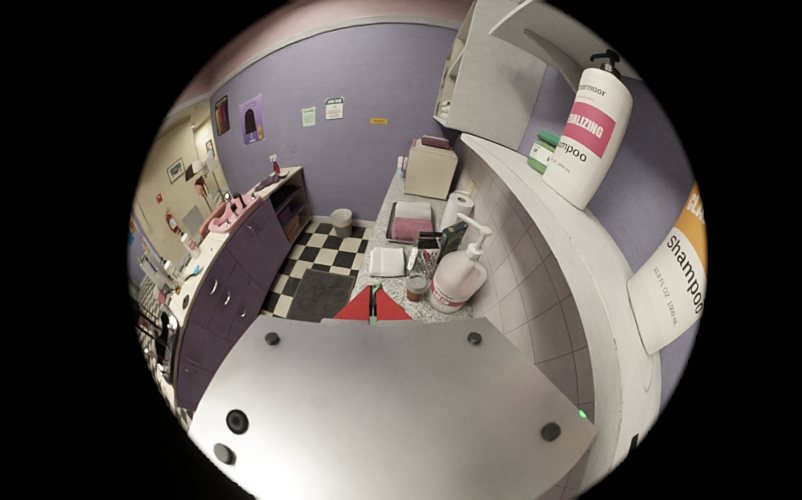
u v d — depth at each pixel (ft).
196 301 1.221
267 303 4.079
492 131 1.286
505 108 1.051
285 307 4.208
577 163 0.375
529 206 0.417
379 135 4.151
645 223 0.238
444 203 3.781
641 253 0.276
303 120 3.355
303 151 4.272
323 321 0.240
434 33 1.384
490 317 1.675
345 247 6.212
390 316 0.304
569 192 0.464
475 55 0.637
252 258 3.281
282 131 3.453
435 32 1.349
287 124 3.302
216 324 1.745
